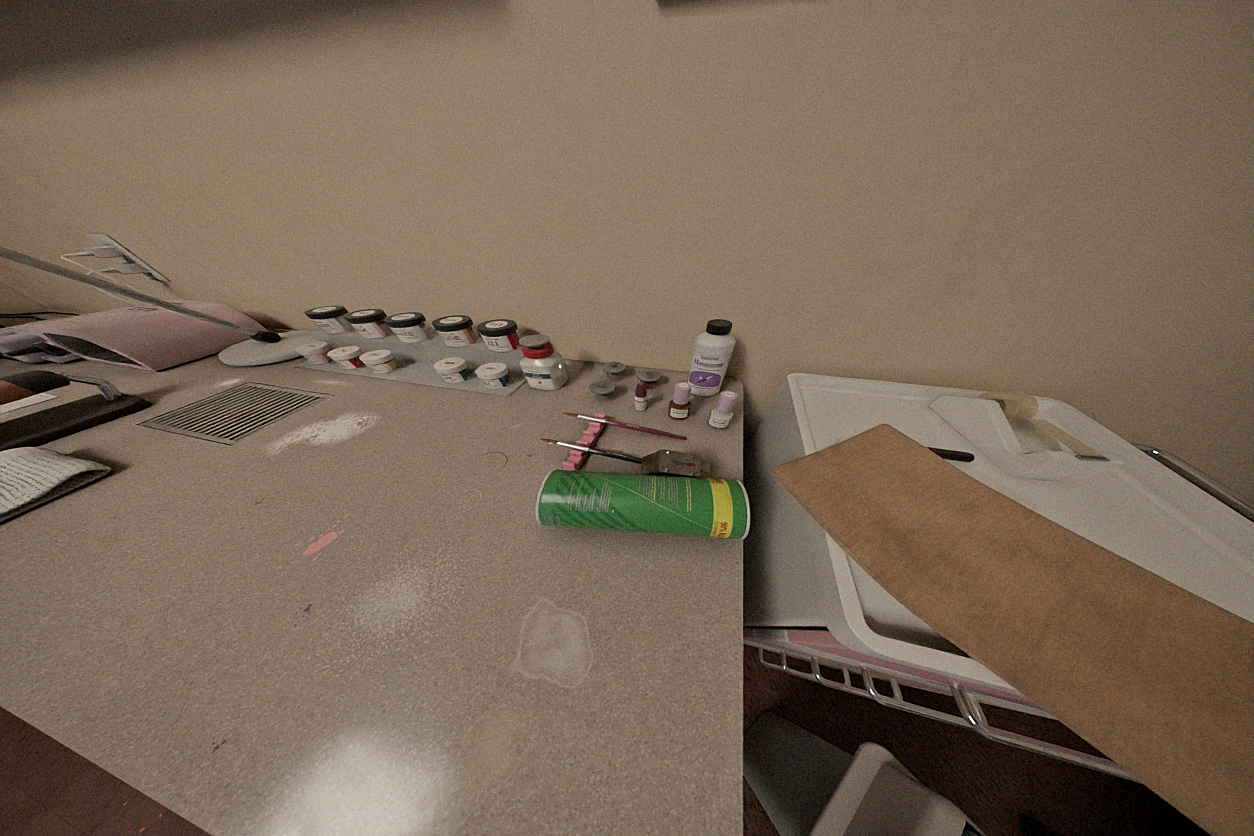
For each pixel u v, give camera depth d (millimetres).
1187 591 216
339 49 288
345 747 169
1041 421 311
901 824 270
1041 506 281
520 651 204
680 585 238
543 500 244
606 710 180
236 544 270
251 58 310
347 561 256
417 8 255
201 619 222
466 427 405
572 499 244
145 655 205
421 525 284
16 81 386
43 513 299
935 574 221
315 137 357
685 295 412
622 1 228
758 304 399
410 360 562
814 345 429
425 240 436
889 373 438
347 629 216
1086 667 169
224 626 218
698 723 176
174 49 319
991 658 171
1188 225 254
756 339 443
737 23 225
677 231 349
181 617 223
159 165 437
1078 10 191
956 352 389
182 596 235
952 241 299
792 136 266
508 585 239
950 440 357
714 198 315
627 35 241
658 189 320
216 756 167
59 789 548
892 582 210
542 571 248
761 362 475
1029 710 291
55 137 439
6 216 618
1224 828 119
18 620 223
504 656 202
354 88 310
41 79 376
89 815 524
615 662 199
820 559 236
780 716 615
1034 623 192
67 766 570
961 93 227
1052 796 530
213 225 507
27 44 348
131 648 208
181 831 510
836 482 279
